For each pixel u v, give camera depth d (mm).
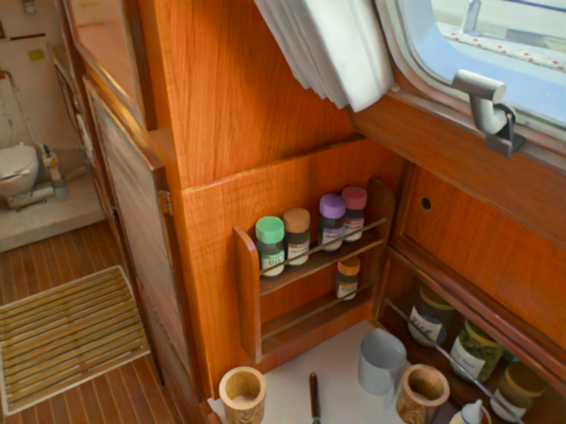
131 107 615
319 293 863
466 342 856
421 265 786
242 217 636
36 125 2812
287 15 422
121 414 1753
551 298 609
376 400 867
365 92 468
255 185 617
